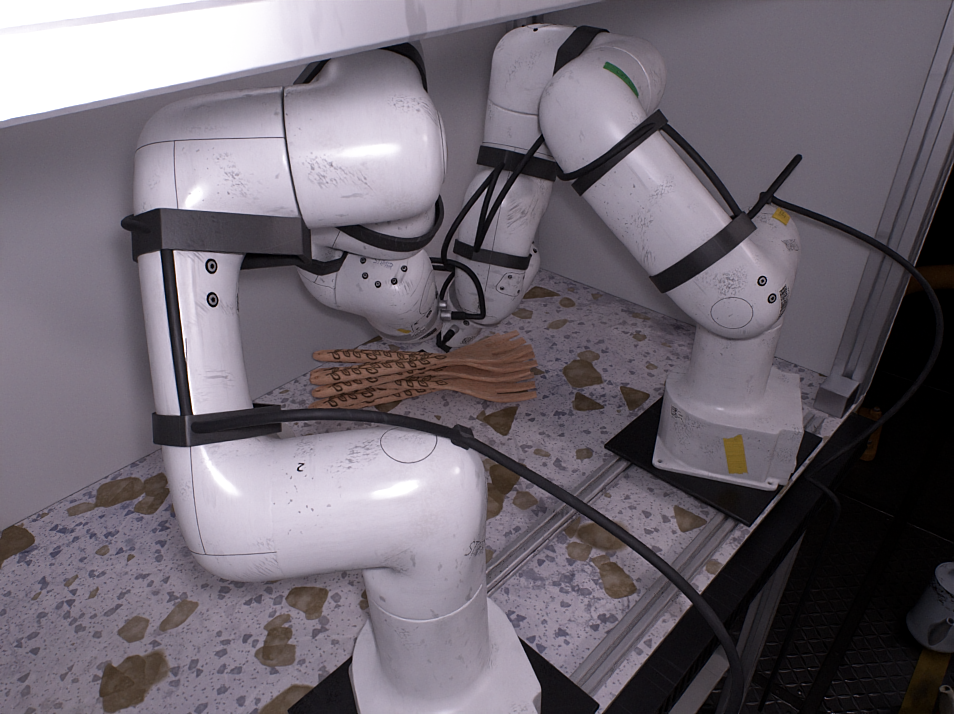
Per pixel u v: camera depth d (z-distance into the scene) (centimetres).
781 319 64.6
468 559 38.5
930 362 63.0
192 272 34.8
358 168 35.5
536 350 99.2
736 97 83.2
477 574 40.6
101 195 68.7
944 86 65.5
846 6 71.0
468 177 105.4
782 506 72.5
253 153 34.6
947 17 62.4
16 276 66.1
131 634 63.0
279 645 61.3
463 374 89.9
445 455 36.6
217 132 34.4
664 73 59.6
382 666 46.9
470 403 89.5
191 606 65.3
